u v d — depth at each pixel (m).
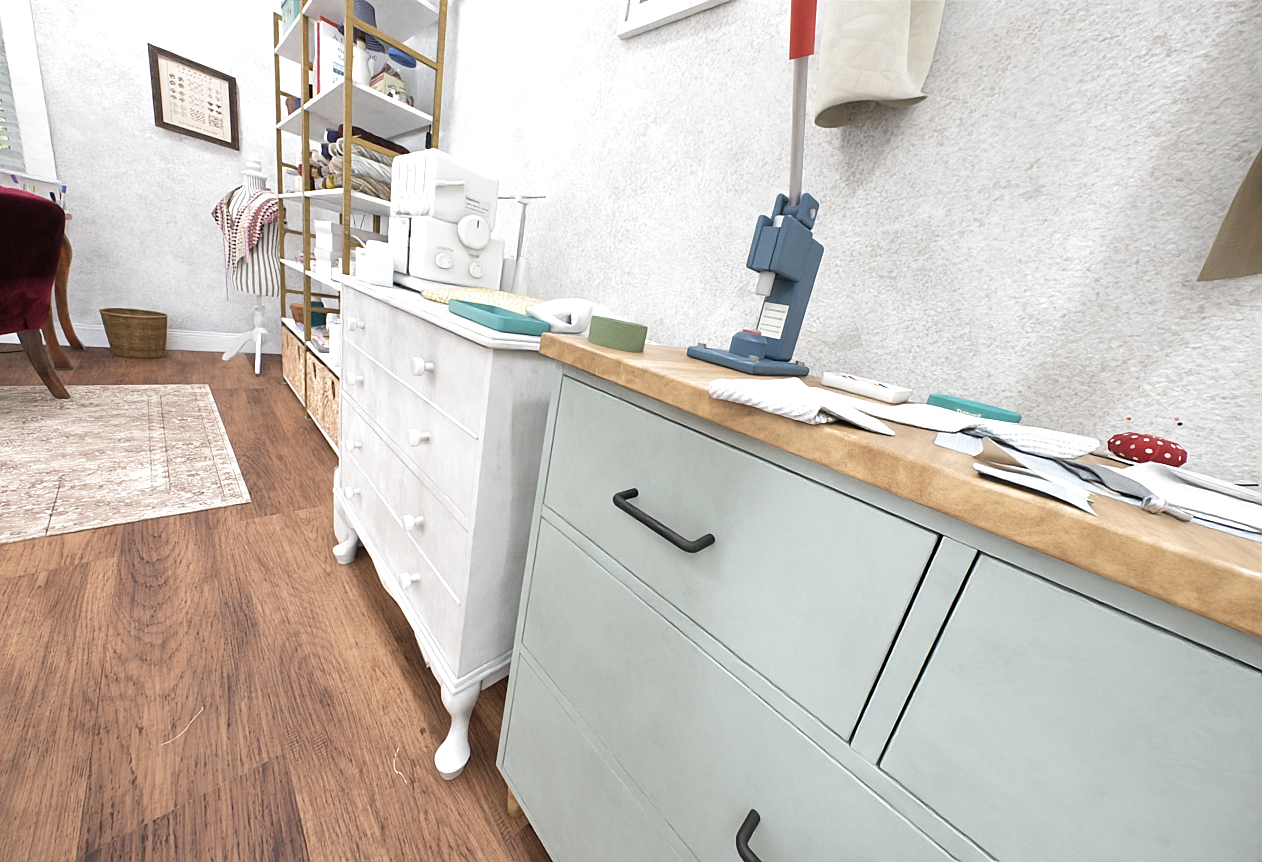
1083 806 0.226
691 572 0.397
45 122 2.130
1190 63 0.451
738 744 0.374
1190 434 0.466
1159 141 0.468
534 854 0.678
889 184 0.645
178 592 1.007
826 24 0.563
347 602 1.080
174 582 1.031
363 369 0.942
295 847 0.630
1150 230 0.476
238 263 2.505
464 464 0.625
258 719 0.783
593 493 0.487
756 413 0.320
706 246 0.871
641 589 0.444
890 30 0.526
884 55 0.536
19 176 2.127
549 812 0.597
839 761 0.314
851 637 0.302
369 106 1.532
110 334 2.358
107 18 2.173
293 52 2.023
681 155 0.899
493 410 0.574
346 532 1.237
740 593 0.363
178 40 2.354
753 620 0.356
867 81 0.551
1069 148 0.514
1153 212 0.474
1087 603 0.221
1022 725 0.241
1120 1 0.480
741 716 0.370
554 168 1.194
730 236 0.833
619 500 0.408
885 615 0.286
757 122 0.781
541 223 1.252
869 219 0.666
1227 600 0.178
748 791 0.370
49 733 0.700
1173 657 0.202
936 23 0.558
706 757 0.399
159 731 0.734
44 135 2.140
